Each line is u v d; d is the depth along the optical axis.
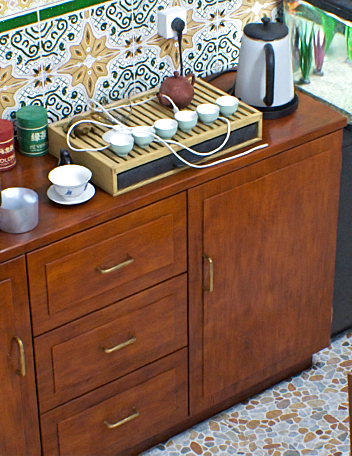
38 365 3.251
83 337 3.301
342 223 3.866
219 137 3.372
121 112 3.445
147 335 3.441
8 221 3.073
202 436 3.768
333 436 3.764
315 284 3.786
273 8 3.849
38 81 3.441
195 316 3.532
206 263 3.466
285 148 3.471
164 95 3.429
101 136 3.339
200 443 3.743
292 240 3.641
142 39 3.596
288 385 3.957
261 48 3.483
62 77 3.483
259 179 3.456
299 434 3.772
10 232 3.089
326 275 3.806
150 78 3.672
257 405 3.881
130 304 3.361
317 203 3.641
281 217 3.573
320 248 3.731
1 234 3.087
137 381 3.498
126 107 3.468
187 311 3.513
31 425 3.323
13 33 3.331
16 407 3.259
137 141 3.264
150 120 3.406
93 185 3.273
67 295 3.207
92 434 3.470
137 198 3.222
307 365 4.017
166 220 3.309
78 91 3.535
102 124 3.329
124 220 3.226
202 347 3.602
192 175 3.311
